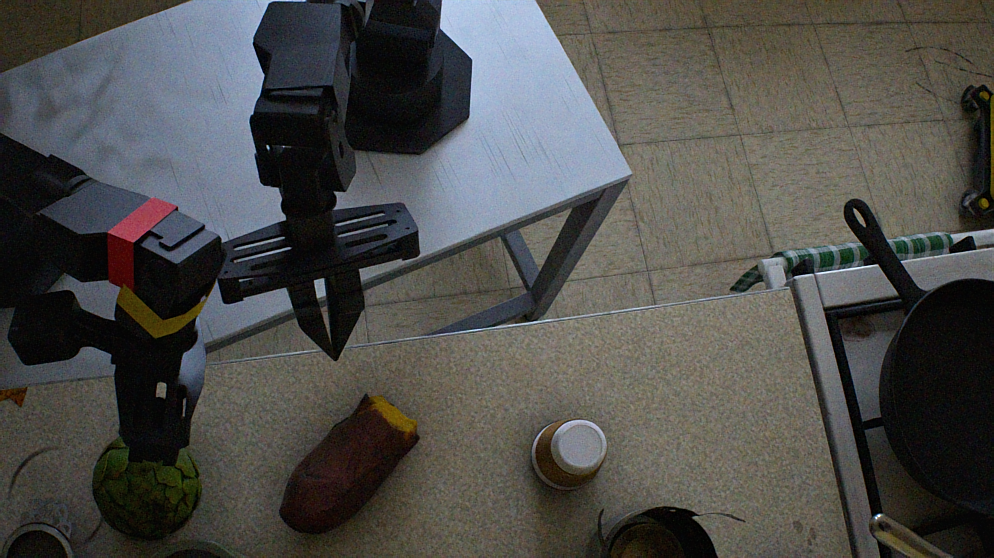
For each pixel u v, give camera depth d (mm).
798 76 2095
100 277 555
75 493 761
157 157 1075
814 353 897
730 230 1936
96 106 1089
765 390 866
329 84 554
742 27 2124
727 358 873
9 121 1069
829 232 1963
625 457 830
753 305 895
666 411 849
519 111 1149
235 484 782
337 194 1085
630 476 824
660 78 2045
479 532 793
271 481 787
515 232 1731
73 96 1090
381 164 1104
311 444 802
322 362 828
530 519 802
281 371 821
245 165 1084
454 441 818
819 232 1960
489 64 1168
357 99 1092
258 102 555
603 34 2068
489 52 1174
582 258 1876
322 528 737
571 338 862
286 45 579
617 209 1922
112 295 1012
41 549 731
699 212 1942
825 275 926
